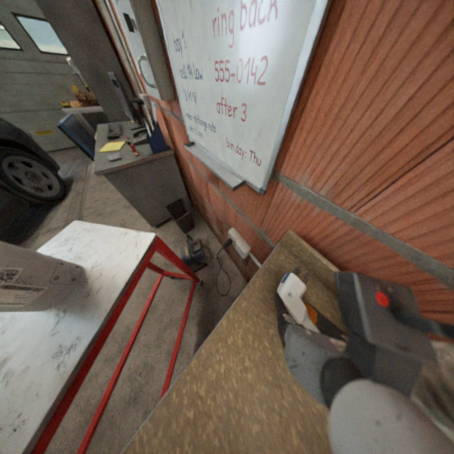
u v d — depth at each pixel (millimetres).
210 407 156
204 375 173
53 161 1598
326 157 185
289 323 139
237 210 533
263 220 417
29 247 1134
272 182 298
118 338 764
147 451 136
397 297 79
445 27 90
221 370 176
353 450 62
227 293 940
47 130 2314
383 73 118
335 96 150
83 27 1067
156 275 1013
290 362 117
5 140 1209
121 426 573
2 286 173
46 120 2252
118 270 280
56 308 232
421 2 93
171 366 574
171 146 1091
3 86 1871
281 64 170
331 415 76
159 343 756
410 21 99
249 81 219
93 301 241
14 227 1272
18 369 183
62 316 224
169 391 163
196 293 938
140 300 897
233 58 224
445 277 142
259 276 263
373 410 65
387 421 60
